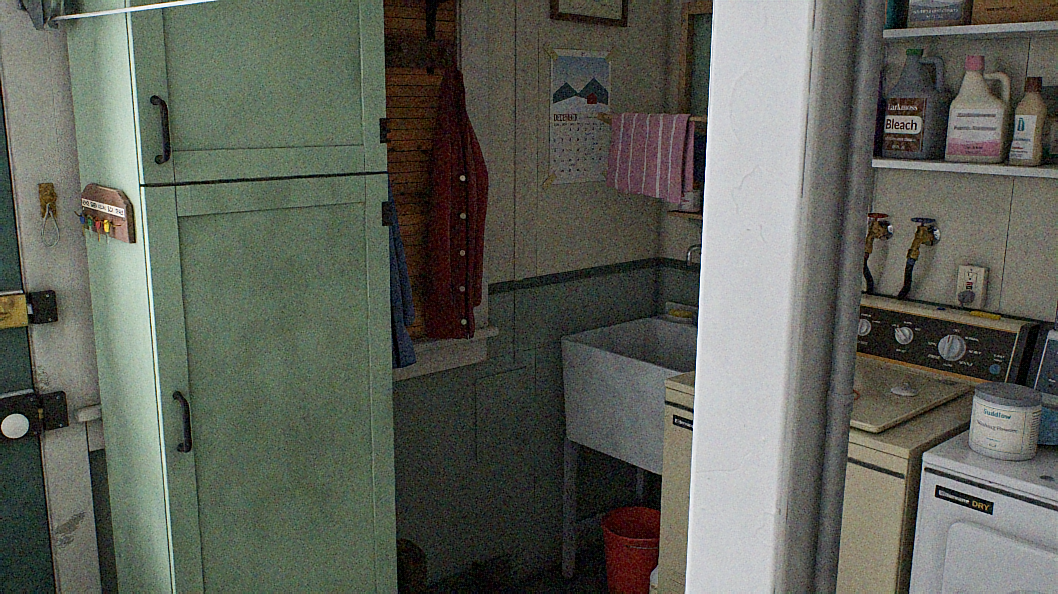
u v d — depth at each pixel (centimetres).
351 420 215.5
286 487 206.9
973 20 230.8
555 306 315.2
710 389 78.2
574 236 315.8
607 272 328.5
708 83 319.1
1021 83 245.2
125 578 217.9
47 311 204.6
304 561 213.2
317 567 215.8
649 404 282.0
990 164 234.6
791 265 70.8
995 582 189.5
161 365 183.0
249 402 197.5
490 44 279.0
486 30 274.7
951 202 263.2
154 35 172.0
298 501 209.5
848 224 71.2
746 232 73.4
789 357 72.1
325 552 216.6
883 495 207.9
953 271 265.3
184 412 182.9
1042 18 219.1
